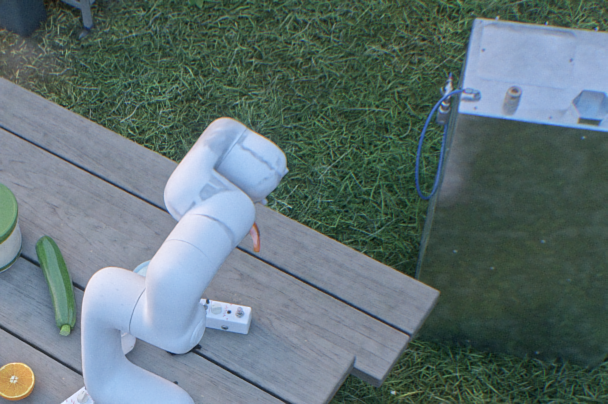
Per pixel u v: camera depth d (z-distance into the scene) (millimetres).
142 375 1751
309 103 3240
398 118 3199
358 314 2432
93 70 3396
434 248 2541
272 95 3282
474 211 2398
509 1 3314
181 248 1508
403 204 3058
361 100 3224
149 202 2629
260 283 2492
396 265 2988
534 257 2479
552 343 2745
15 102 2795
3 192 2156
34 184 2677
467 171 2296
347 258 2497
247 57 3342
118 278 1597
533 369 2807
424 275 2639
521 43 2213
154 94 3330
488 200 2356
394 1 3386
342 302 2451
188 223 1535
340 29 3366
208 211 1539
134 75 3354
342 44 3340
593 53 2185
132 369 1759
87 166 2684
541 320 2675
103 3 3512
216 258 1526
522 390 2778
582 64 2176
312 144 3184
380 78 3269
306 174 3143
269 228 2553
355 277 2474
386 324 2429
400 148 3105
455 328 2795
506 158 2236
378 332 2408
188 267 1496
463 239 2488
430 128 3161
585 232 2366
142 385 1739
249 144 1594
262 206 2582
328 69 3293
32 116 2769
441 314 2758
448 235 2489
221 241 1531
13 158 2718
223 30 3405
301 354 2066
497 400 2788
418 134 3168
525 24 2234
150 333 1579
